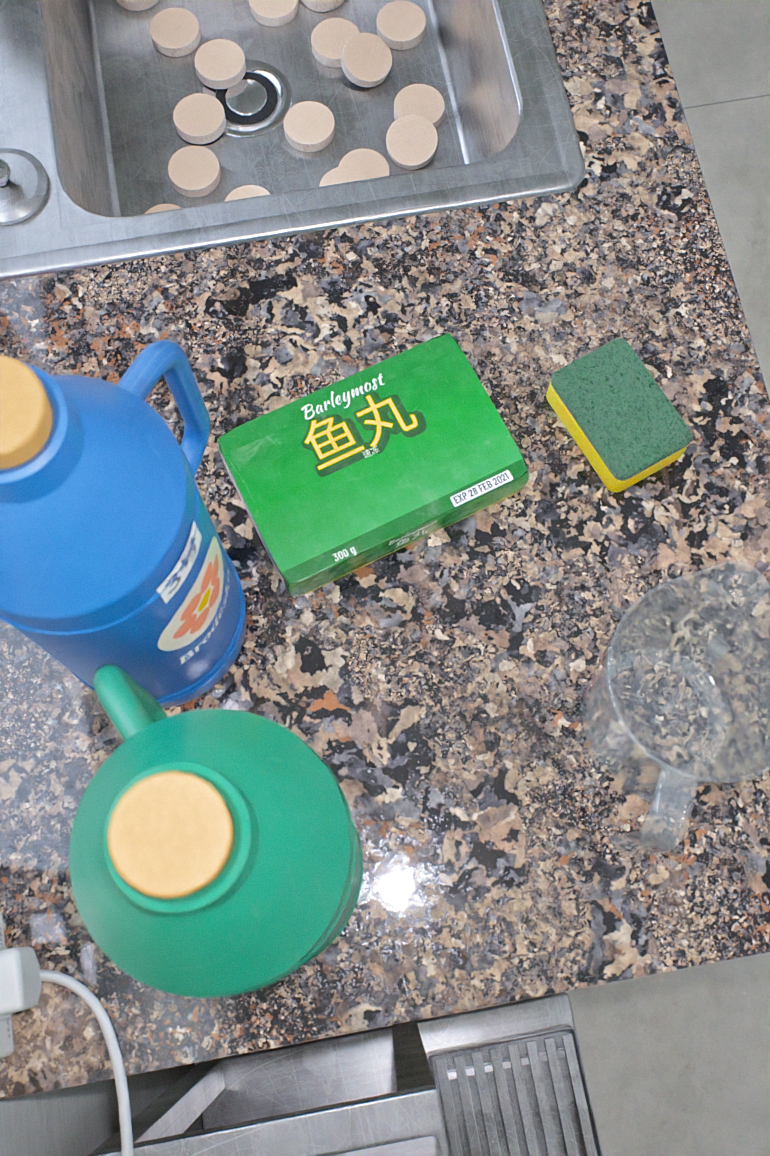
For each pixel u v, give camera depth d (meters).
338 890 0.501
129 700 0.543
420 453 0.804
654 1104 1.557
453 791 0.774
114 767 0.500
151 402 0.854
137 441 0.531
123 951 0.482
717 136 1.984
